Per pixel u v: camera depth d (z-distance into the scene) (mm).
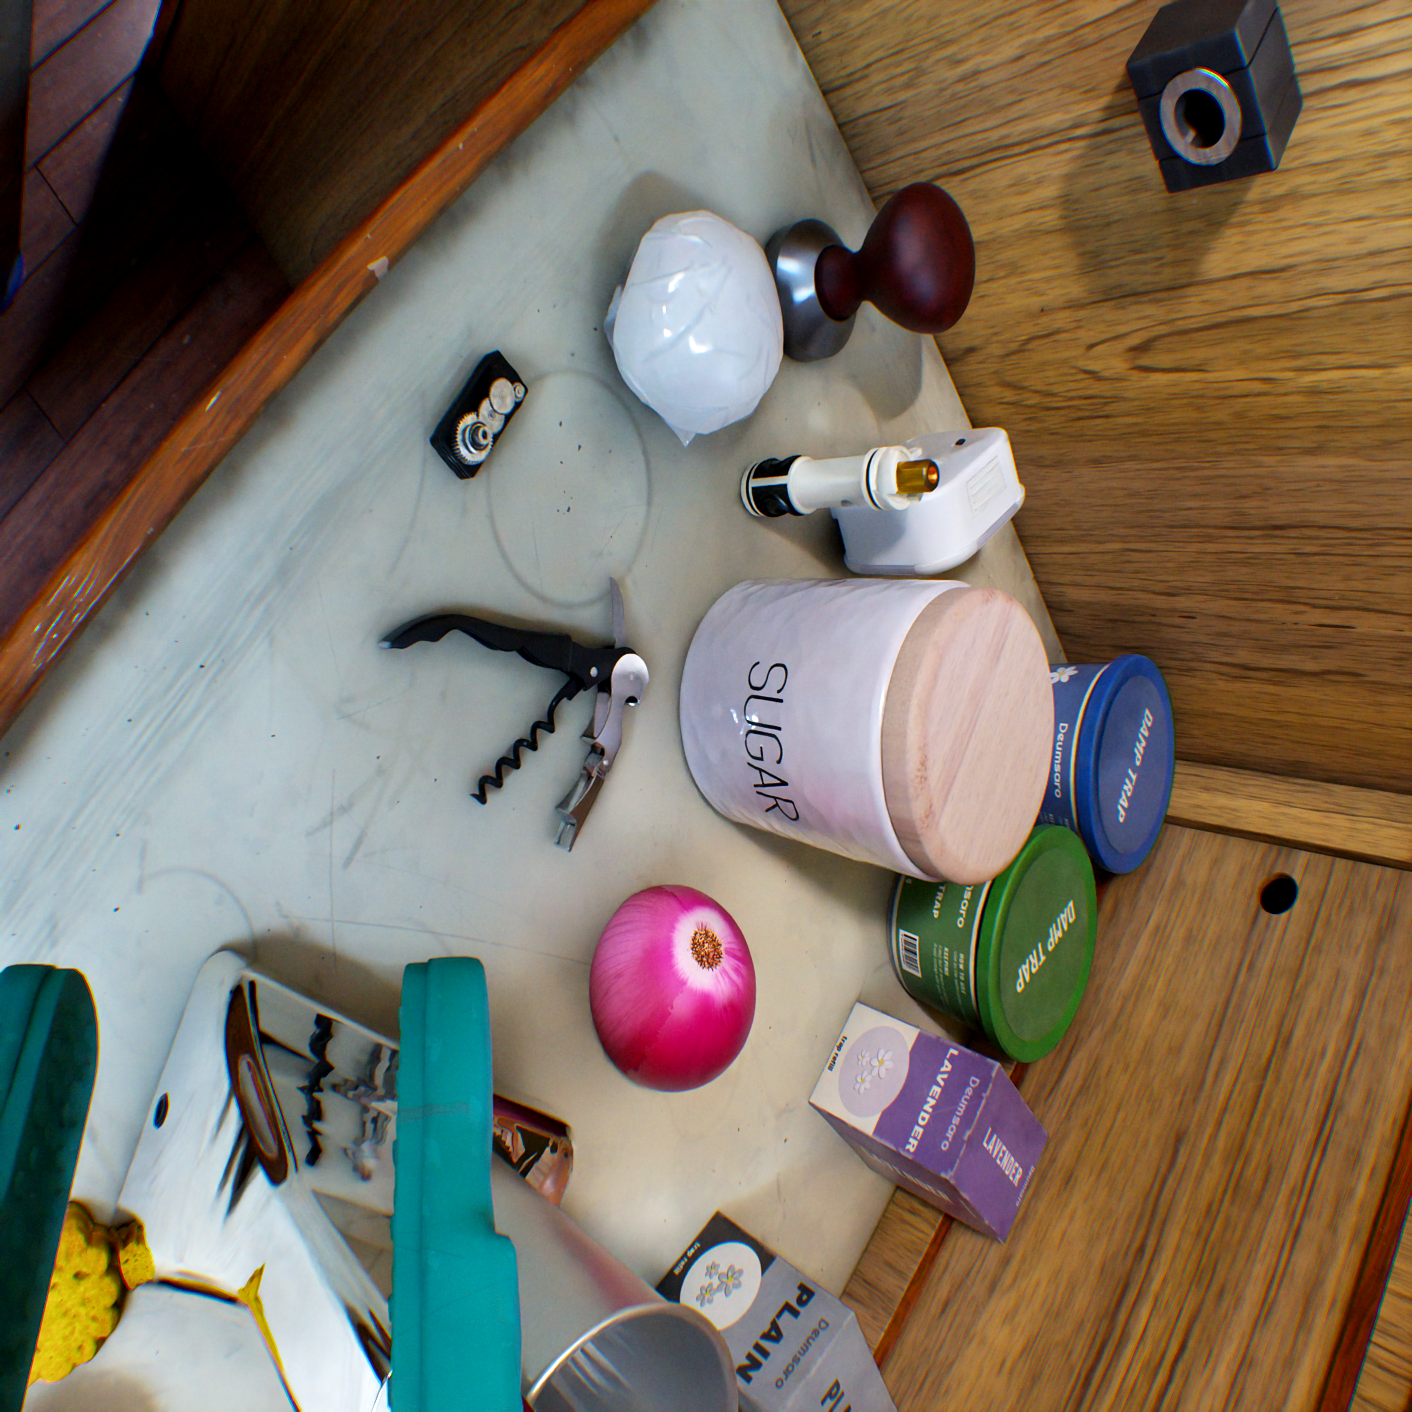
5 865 323
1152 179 444
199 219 1101
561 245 446
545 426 447
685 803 506
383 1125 358
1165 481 552
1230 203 424
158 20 943
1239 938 584
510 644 428
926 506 491
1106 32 413
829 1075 570
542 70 395
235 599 371
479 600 433
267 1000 354
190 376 1110
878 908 596
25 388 999
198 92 1008
